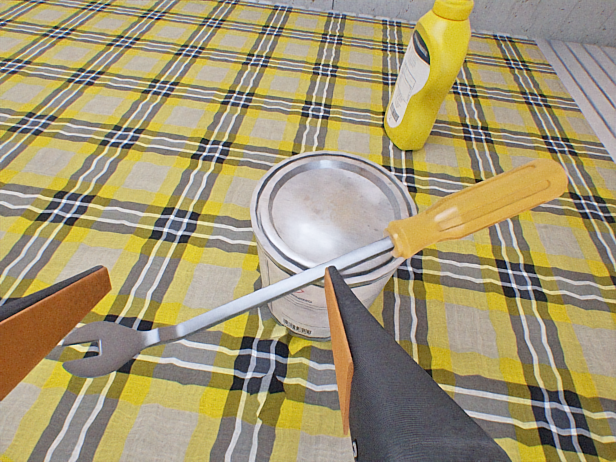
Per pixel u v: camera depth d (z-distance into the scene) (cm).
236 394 24.4
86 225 32.7
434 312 29.5
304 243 18.4
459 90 54.0
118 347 10.5
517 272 32.9
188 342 26.5
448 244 34.4
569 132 48.7
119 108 44.7
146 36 57.9
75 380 24.3
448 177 40.8
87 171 37.2
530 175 12.6
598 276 33.2
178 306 28.3
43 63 50.3
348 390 6.6
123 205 34.6
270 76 52.6
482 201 12.3
